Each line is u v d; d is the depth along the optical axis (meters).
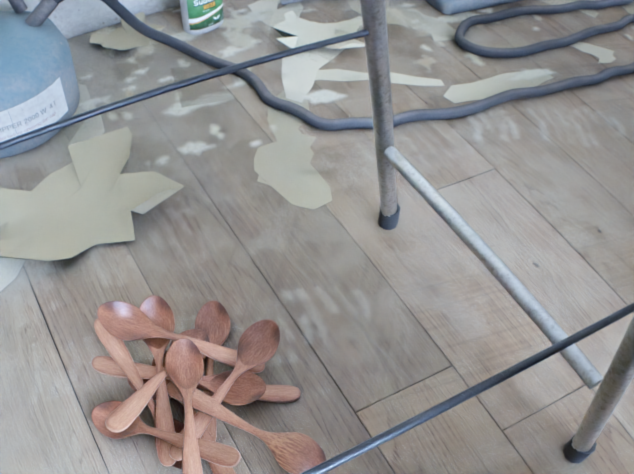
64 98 0.879
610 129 0.917
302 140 0.895
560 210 0.827
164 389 0.653
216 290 0.765
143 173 0.820
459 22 1.064
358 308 0.748
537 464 0.649
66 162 0.886
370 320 0.740
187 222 0.820
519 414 0.678
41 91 0.828
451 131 0.906
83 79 0.985
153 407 0.655
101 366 0.662
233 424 0.641
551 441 0.662
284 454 0.616
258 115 0.926
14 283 0.779
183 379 0.656
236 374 0.667
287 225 0.814
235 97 0.950
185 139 0.902
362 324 0.737
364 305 0.750
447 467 0.650
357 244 0.798
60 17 1.009
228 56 1.007
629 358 0.428
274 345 0.688
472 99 0.944
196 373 0.662
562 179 0.857
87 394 0.699
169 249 0.798
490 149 0.887
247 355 0.686
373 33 0.501
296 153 0.881
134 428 0.658
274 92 0.954
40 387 0.706
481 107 0.917
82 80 0.986
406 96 0.948
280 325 0.738
